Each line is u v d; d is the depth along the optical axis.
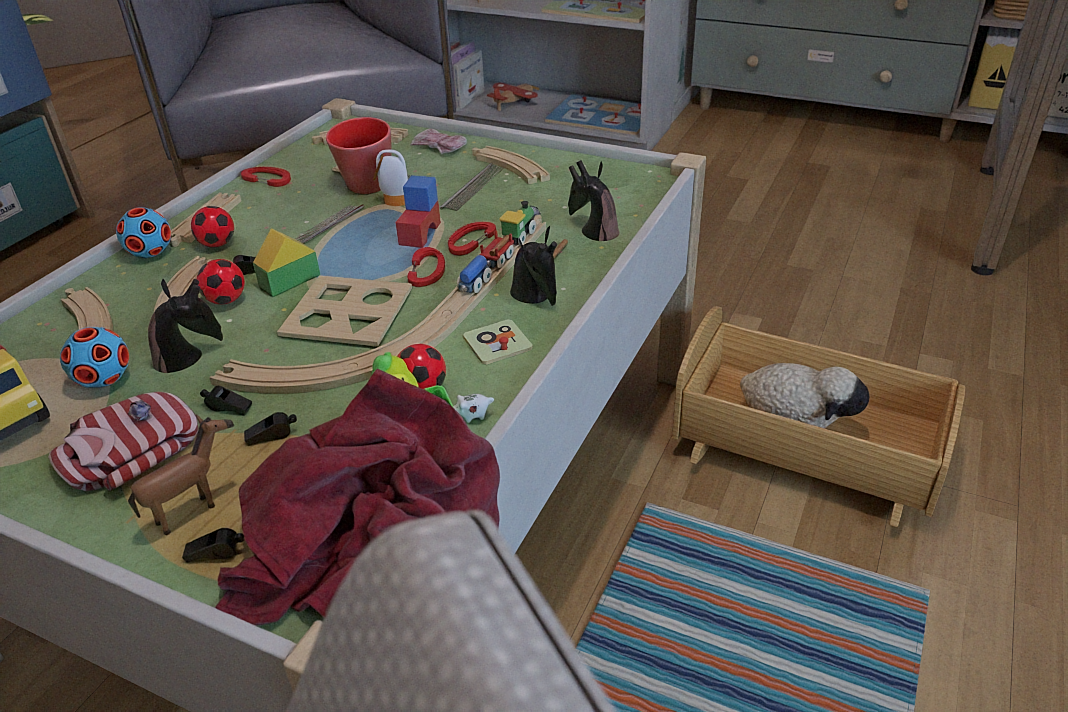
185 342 1.105
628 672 1.247
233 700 0.853
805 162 2.563
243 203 1.462
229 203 1.438
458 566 0.355
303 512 0.825
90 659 0.977
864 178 2.469
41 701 1.246
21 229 2.245
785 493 1.520
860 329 1.896
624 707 1.204
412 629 0.341
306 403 1.041
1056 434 1.616
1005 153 2.058
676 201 1.409
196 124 1.958
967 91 2.651
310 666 0.391
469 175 1.520
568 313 1.174
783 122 2.801
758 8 2.601
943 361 1.798
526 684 0.312
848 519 1.468
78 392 1.071
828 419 1.449
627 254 1.256
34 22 2.819
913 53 2.490
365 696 0.349
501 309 1.186
